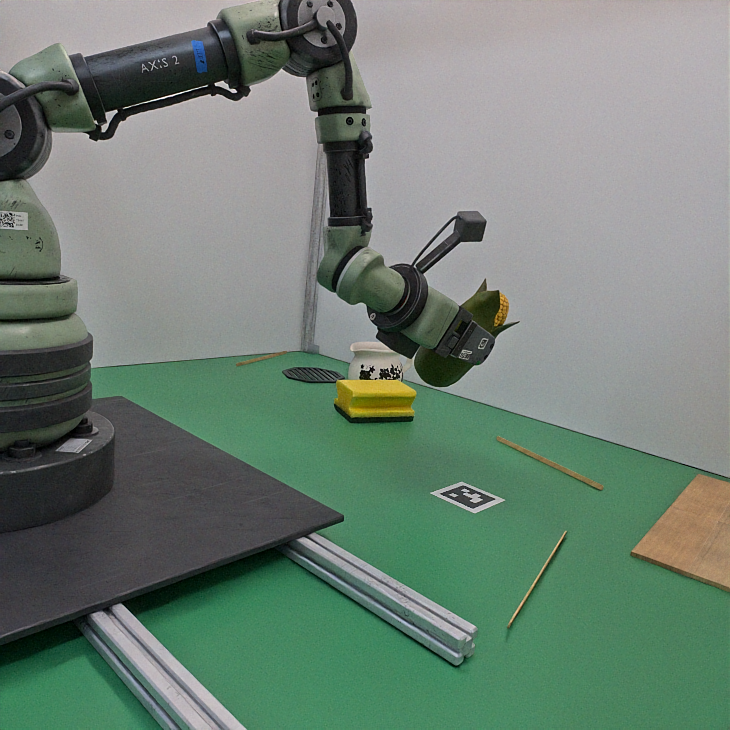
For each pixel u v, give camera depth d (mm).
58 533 441
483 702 359
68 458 459
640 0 826
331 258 557
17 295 432
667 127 816
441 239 1078
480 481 699
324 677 366
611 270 882
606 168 875
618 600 482
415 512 602
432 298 603
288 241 1241
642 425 869
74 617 359
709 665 413
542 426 946
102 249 977
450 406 1006
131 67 457
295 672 367
